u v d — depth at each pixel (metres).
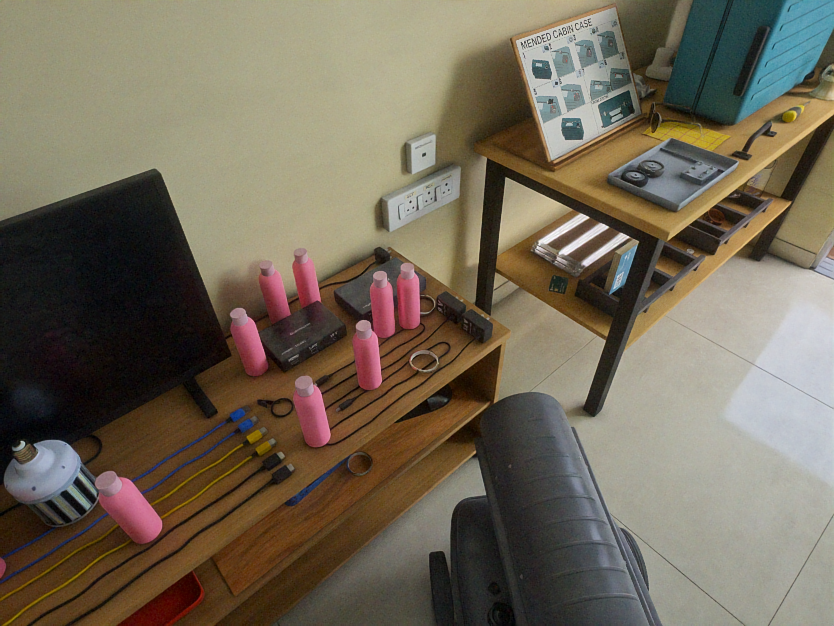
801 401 1.737
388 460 1.292
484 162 1.601
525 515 1.003
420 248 1.608
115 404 0.985
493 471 1.129
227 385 1.126
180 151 0.976
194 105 0.950
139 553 0.869
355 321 1.261
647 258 1.268
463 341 1.207
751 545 1.403
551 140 1.357
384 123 1.264
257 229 1.177
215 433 1.039
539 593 0.914
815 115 1.576
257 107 1.031
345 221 1.343
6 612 0.811
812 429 1.659
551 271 1.776
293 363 1.145
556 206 2.045
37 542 0.889
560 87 1.366
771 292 2.126
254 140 1.063
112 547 0.880
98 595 0.826
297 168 1.165
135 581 0.841
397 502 1.426
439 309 1.268
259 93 1.020
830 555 1.381
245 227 1.154
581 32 1.400
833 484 1.524
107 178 0.916
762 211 2.008
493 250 1.723
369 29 1.107
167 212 0.862
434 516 1.477
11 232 0.728
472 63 1.356
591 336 1.967
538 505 0.998
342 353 1.187
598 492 1.111
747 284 2.164
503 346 1.269
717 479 1.542
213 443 1.023
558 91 1.363
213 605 1.064
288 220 1.222
